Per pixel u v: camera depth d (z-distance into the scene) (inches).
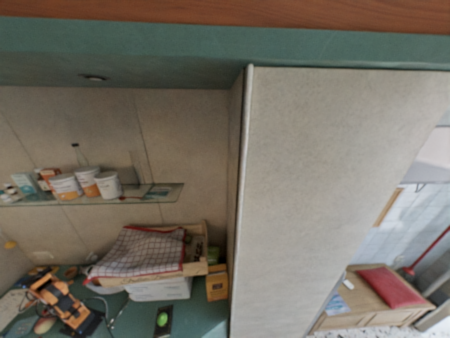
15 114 27.26
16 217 37.59
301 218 21.59
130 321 34.05
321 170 18.10
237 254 23.07
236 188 19.80
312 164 17.65
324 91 14.14
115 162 32.51
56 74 16.99
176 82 21.01
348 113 15.20
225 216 41.43
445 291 56.30
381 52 11.70
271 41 11.01
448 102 15.27
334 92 14.23
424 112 15.59
